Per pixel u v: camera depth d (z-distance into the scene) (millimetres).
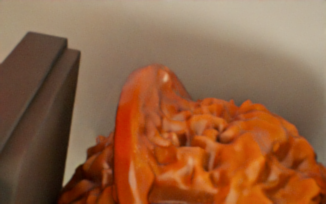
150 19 105
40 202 79
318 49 101
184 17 104
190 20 104
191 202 80
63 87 82
